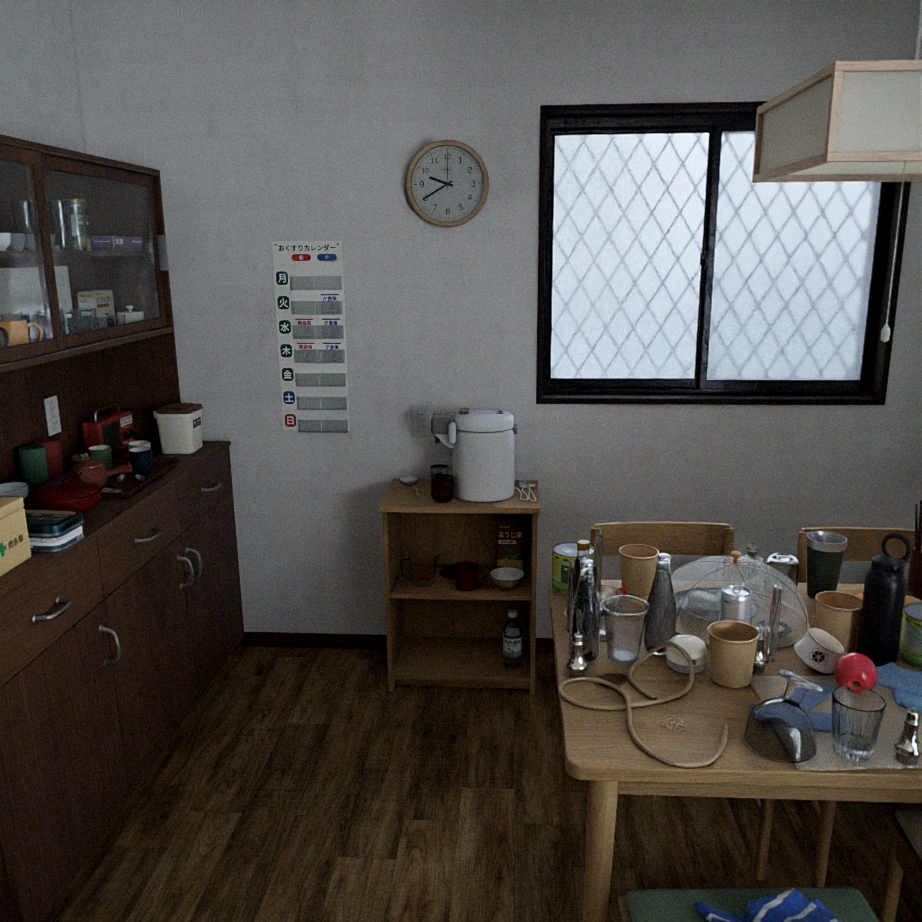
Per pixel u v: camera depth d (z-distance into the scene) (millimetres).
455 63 2702
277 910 1953
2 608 1683
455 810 2300
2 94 2381
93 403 2902
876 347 2899
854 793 1390
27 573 1780
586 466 3010
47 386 2613
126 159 2848
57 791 1892
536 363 2929
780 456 2953
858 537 2236
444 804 2326
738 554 1835
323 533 3143
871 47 2607
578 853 2130
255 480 3109
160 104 2795
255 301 2941
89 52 2768
